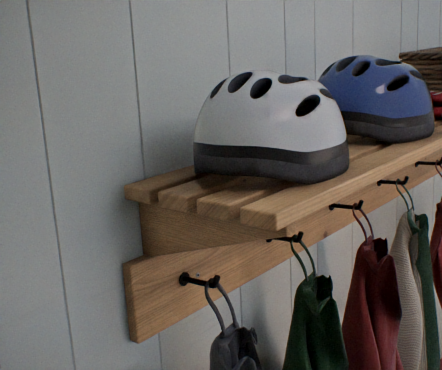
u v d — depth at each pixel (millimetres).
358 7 1230
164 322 863
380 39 1325
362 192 1306
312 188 702
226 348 809
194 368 964
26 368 715
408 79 950
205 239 747
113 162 779
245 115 684
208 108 715
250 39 967
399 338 1338
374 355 1158
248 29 960
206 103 728
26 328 708
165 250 804
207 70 896
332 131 740
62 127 711
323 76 958
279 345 1159
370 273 1152
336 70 948
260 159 687
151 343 878
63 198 725
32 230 697
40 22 670
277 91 703
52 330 737
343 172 766
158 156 840
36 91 678
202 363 978
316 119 719
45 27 676
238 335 864
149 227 815
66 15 695
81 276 762
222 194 698
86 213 755
